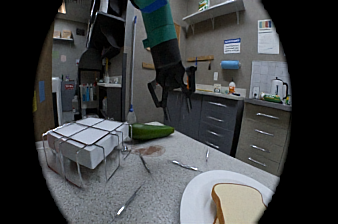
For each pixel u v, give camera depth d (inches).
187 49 88.61
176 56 9.66
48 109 31.59
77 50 142.70
